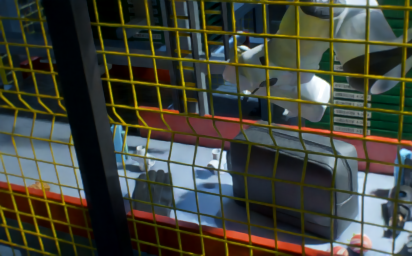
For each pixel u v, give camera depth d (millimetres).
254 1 873
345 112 1925
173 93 1866
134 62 1891
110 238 1182
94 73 1042
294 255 1136
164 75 2142
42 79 2262
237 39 2352
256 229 1347
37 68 2351
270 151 1289
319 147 1263
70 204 1351
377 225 953
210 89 981
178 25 1749
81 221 1361
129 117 1907
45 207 1394
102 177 1114
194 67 1529
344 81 1886
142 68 2171
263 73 1016
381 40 943
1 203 1460
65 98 1065
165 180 1540
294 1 938
